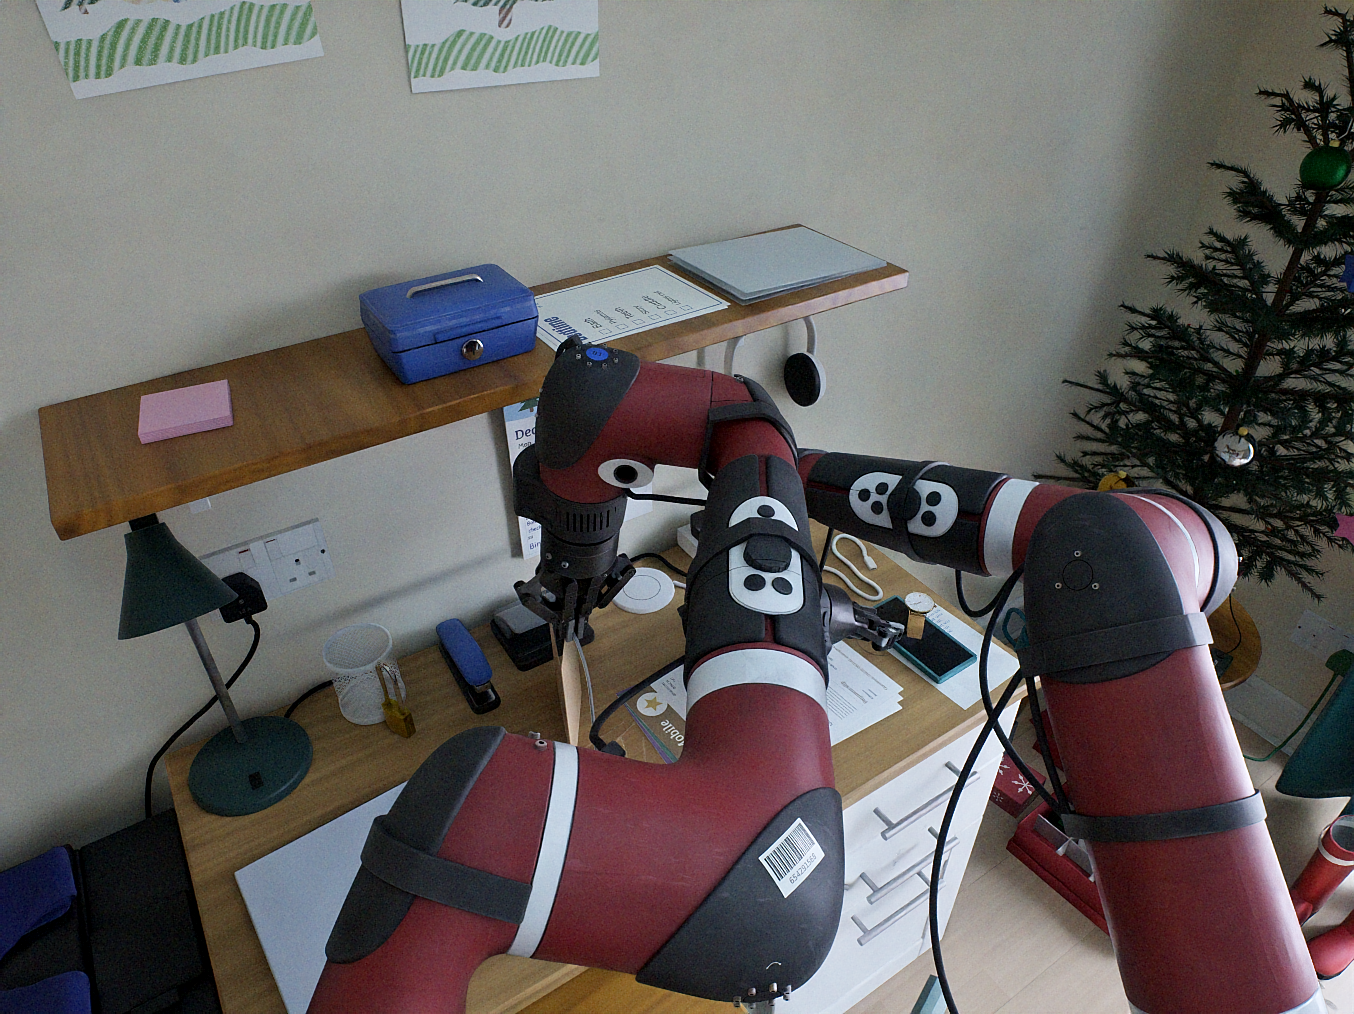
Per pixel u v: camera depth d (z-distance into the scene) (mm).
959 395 1651
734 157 1122
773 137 1139
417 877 392
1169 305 1899
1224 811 501
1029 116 1382
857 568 1346
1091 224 1615
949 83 1257
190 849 966
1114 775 530
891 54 1176
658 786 446
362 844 947
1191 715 516
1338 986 1558
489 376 870
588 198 1039
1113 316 1816
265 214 858
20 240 759
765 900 423
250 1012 826
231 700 1032
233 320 890
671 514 1383
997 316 1595
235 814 995
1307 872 1619
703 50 1025
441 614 1229
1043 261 1590
